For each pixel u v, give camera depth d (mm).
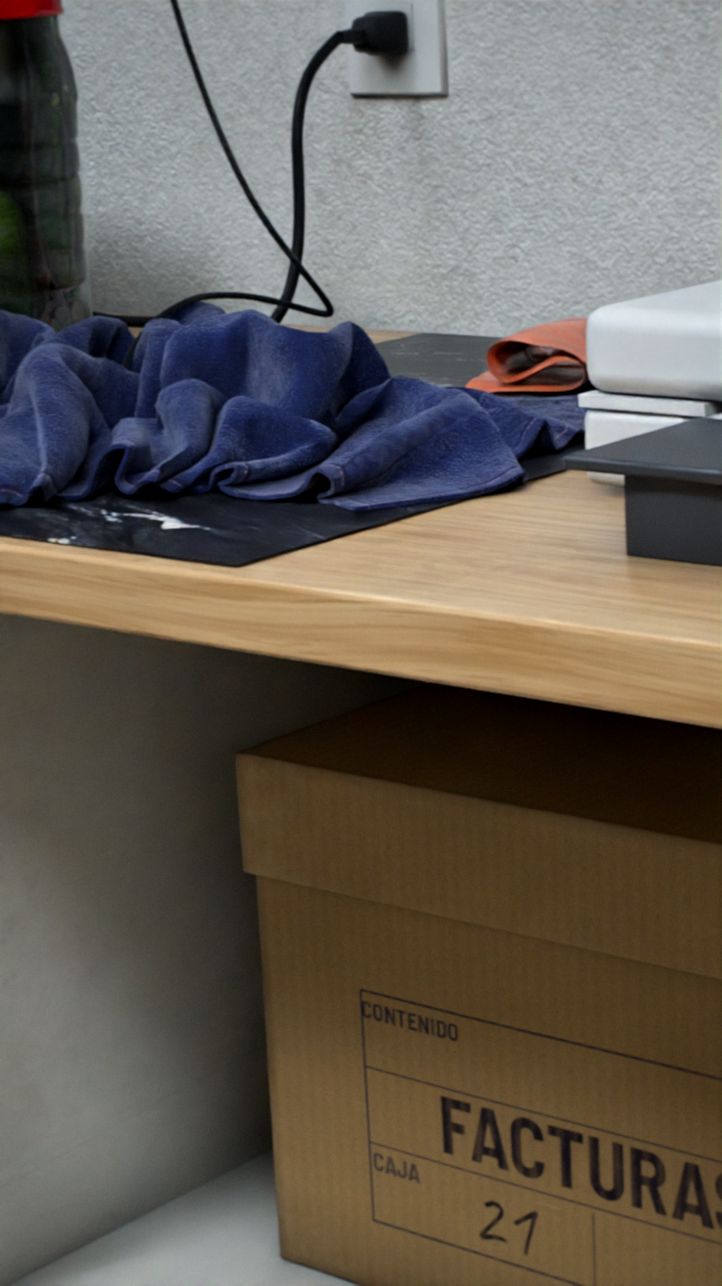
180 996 1462
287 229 1807
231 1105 1503
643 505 1090
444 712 1389
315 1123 1365
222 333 1302
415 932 1295
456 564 1100
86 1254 1418
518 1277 1302
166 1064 1460
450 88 1701
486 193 1701
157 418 1307
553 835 1226
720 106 1584
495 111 1683
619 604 1023
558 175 1664
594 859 1214
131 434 1259
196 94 1832
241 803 1344
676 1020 1211
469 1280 1322
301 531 1168
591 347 1201
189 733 1444
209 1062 1485
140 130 1870
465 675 1034
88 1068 1416
